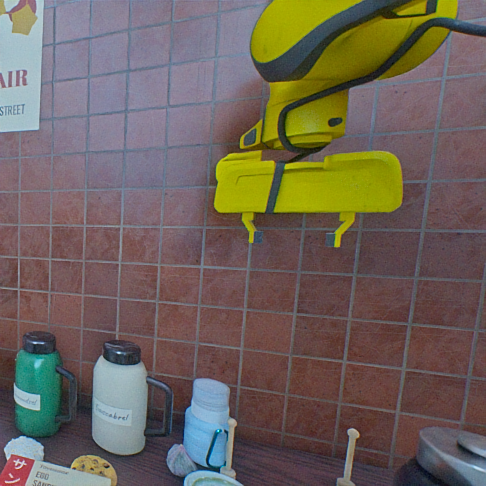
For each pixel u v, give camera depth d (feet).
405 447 1.884
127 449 1.991
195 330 2.222
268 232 2.021
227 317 2.146
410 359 1.840
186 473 1.801
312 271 1.961
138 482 1.812
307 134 1.495
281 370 2.066
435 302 1.780
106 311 2.425
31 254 2.595
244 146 1.829
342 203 1.478
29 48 2.441
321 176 1.525
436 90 1.703
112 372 1.991
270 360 2.082
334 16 1.067
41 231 2.547
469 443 0.892
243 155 1.745
